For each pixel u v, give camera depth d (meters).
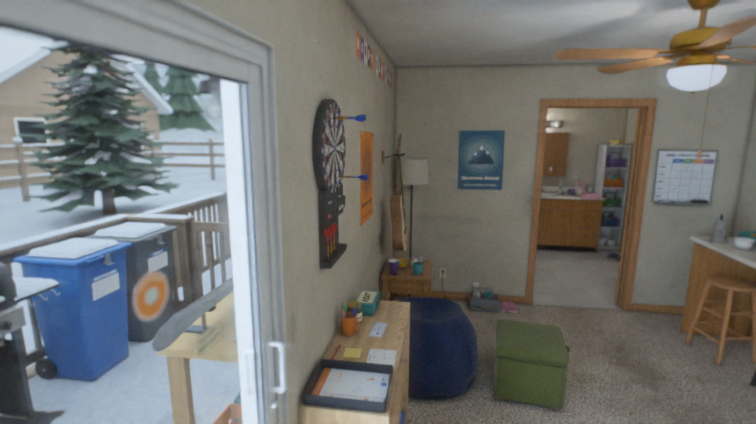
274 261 1.279
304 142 1.476
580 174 6.431
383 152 3.376
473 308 4.127
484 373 3.064
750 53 3.241
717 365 3.170
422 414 2.615
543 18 2.311
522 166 4.054
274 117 1.213
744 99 3.649
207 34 0.877
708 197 3.833
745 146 3.716
